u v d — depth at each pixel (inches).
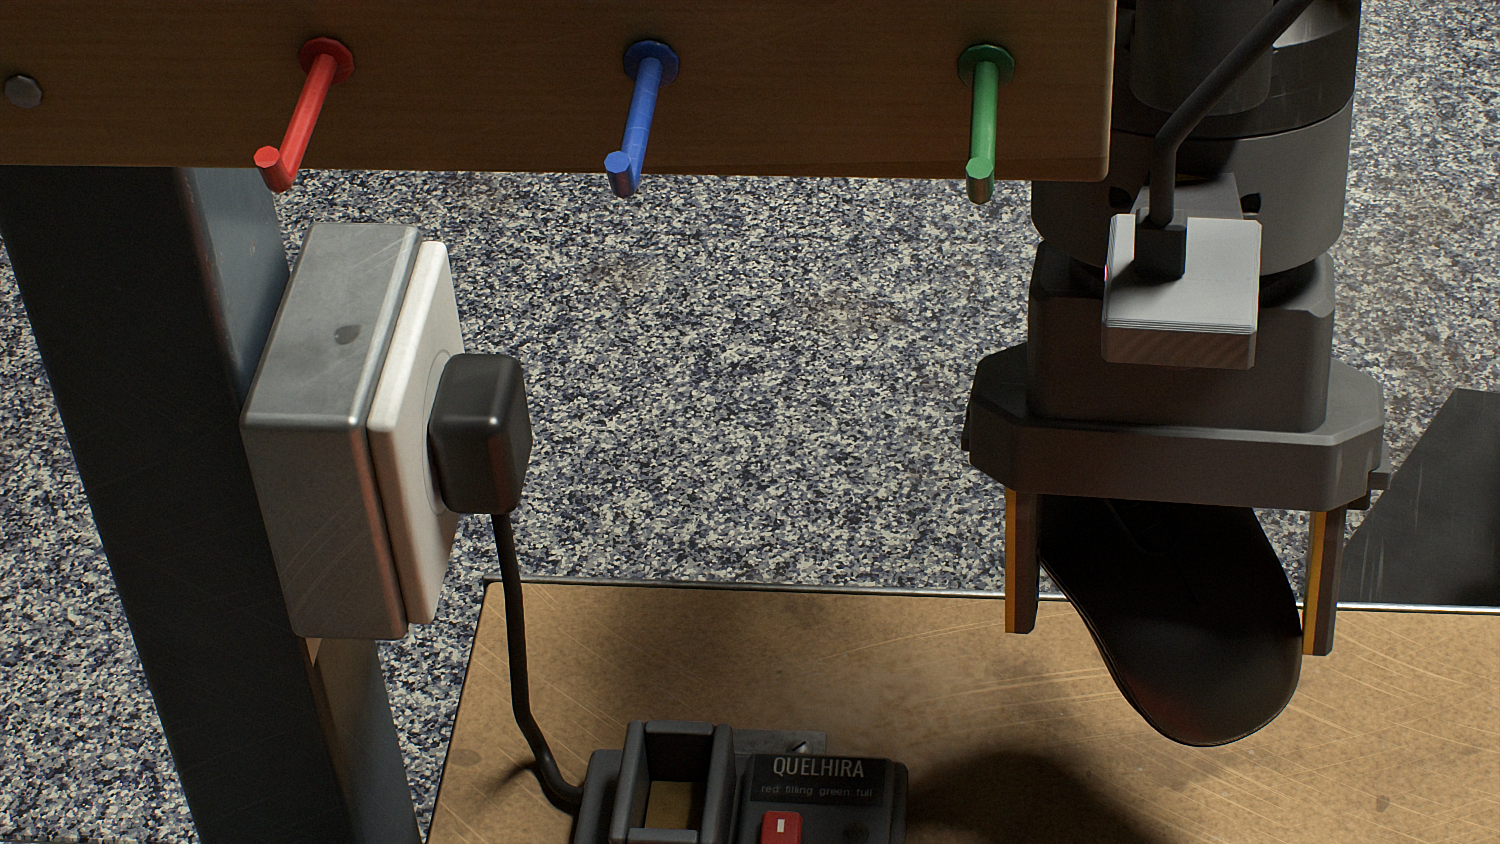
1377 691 35.04
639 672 36.06
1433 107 94.34
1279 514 79.24
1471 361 83.94
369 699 34.13
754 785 33.12
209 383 28.27
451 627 77.64
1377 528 69.36
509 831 34.09
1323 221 27.02
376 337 28.70
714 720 35.33
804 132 24.25
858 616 36.62
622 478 82.06
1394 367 83.93
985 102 22.91
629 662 36.21
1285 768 34.14
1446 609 36.11
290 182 22.72
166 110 24.82
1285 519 79.06
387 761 35.19
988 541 79.08
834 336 86.62
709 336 86.98
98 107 24.88
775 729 35.15
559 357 86.61
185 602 30.87
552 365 86.32
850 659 36.02
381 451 28.07
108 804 73.22
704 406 84.38
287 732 32.41
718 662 36.12
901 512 80.23
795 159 24.49
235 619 30.99
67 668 77.24
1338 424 28.33
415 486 28.93
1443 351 84.38
